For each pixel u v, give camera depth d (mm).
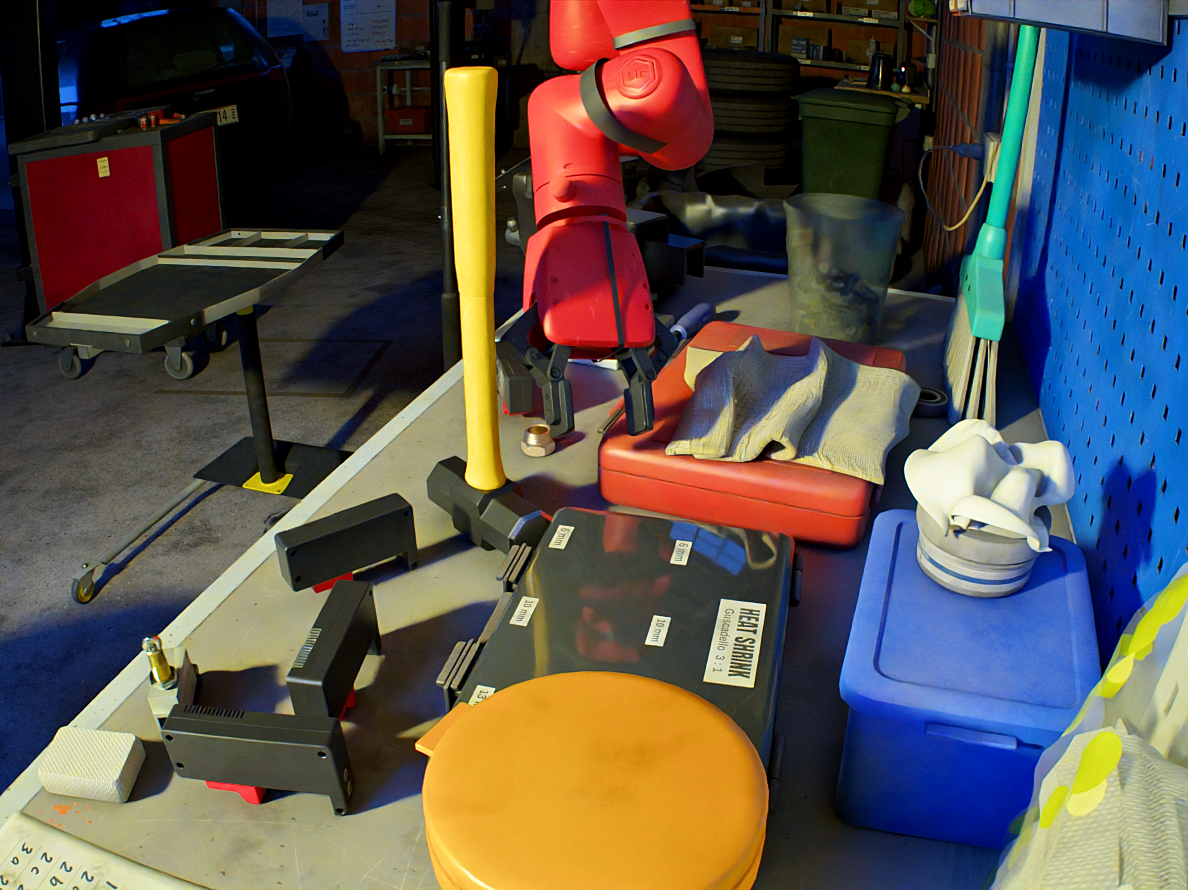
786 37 6749
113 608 2086
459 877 292
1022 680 455
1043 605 513
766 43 6588
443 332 2456
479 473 747
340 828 504
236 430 2971
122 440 2900
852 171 4263
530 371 734
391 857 487
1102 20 559
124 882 445
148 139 2838
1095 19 560
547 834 301
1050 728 421
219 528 2434
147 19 4656
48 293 3135
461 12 5662
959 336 1051
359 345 3651
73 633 1985
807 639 671
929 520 522
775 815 522
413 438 949
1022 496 478
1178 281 555
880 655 478
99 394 3245
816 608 705
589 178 740
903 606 516
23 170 2895
